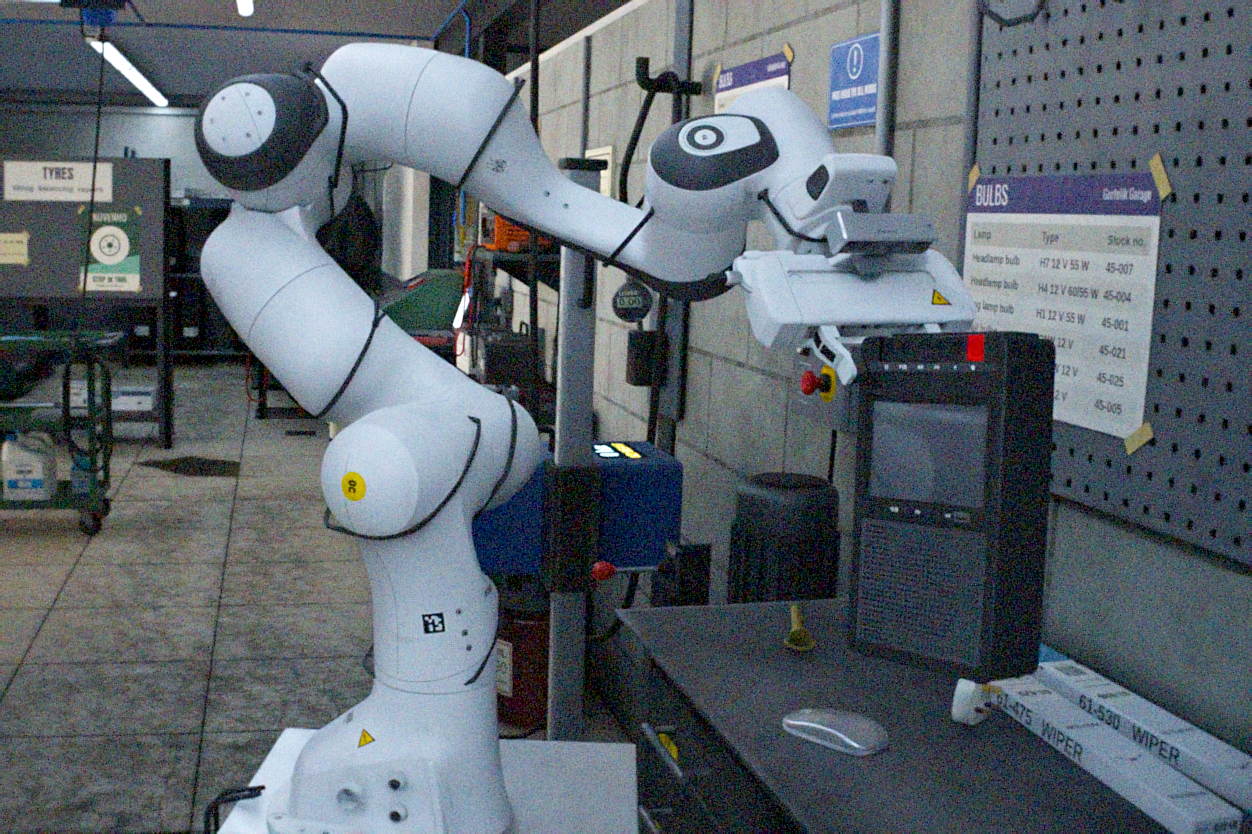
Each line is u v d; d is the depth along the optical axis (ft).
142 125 37.741
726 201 3.576
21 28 23.903
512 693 11.682
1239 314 4.033
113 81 34.013
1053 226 5.068
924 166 6.248
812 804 3.675
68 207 23.420
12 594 14.759
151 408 25.116
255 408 30.298
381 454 3.249
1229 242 4.074
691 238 3.677
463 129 3.655
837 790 3.776
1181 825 3.444
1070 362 4.964
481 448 3.527
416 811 3.570
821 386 6.578
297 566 16.781
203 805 9.719
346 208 4.035
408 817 3.576
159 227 23.942
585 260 7.421
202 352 37.600
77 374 35.143
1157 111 4.421
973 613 2.972
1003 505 2.927
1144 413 4.524
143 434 26.091
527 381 13.821
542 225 3.915
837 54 7.165
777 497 6.421
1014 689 4.453
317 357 3.550
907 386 3.163
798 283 3.368
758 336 3.323
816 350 3.335
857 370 3.256
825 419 6.642
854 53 6.950
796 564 6.426
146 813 9.496
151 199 23.823
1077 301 4.915
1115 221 4.669
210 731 11.184
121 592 15.154
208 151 3.530
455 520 3.422
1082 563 4.986
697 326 9.676
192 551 17.226
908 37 6.382
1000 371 2.925
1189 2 4.223
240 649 13.414
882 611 3.214
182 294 37.422
